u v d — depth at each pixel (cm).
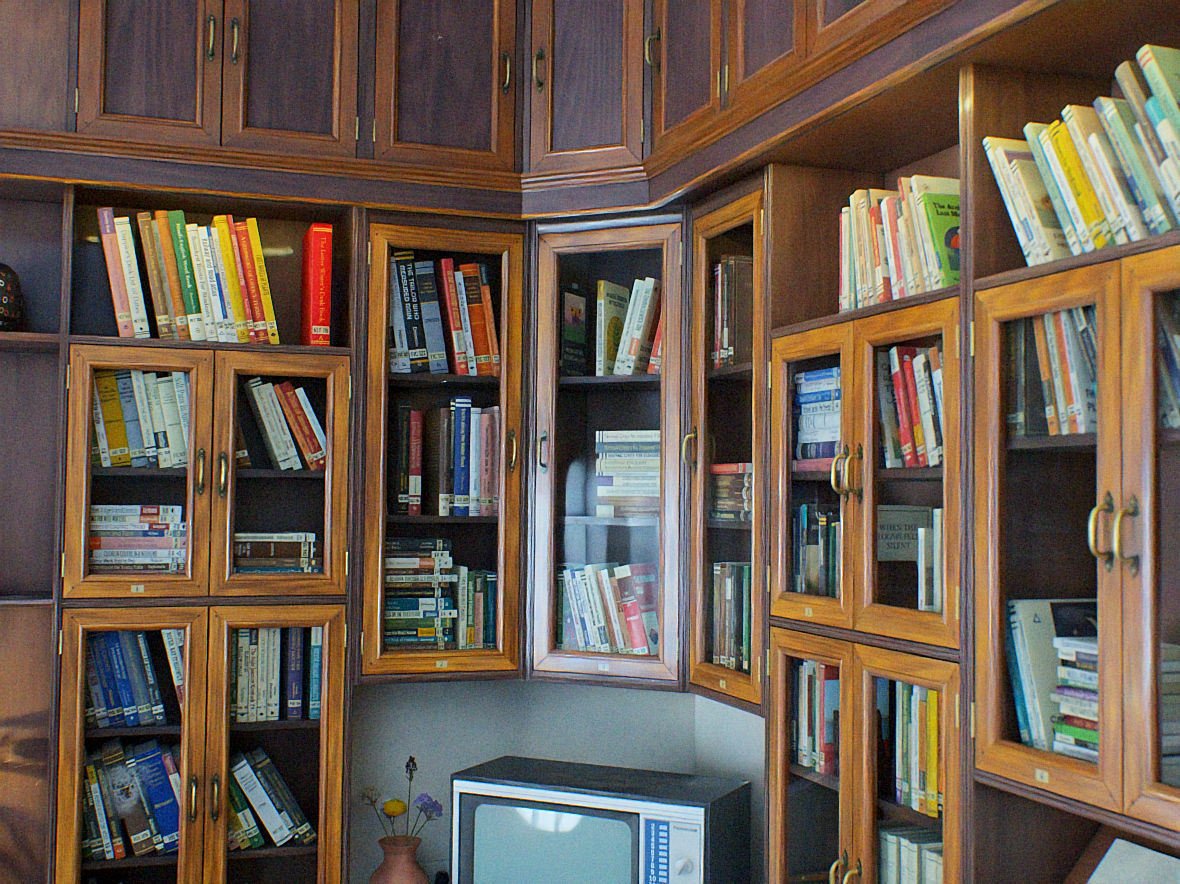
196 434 300.7
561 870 295.7
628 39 304.7
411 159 306.5
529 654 322.9
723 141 264.5
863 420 236.7
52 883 287.8
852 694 238.1
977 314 206.3
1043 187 200.3
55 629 289.6
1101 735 178.3
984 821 204.6
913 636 220.5
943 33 194.8
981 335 205.2
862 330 237.8
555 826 297.4
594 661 315.9
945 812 210.8
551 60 313.2
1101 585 179.0
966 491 207.9
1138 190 177.6
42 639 312.5
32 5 281.5
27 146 279.5
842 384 243.5
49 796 288.2
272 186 295.9
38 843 310.7
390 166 302.5
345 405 311.7
